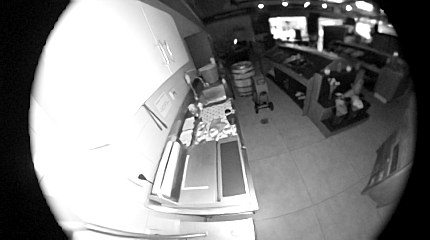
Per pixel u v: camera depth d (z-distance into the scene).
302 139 1.653
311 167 1.276
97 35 0.186
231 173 0.620
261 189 1.308
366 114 1.270
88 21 0.141
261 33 8.501
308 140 1.598
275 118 2.201
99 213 0.249
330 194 0.917
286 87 2.693
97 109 0.207
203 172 0.672
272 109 2.303
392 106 1.136
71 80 0.131
